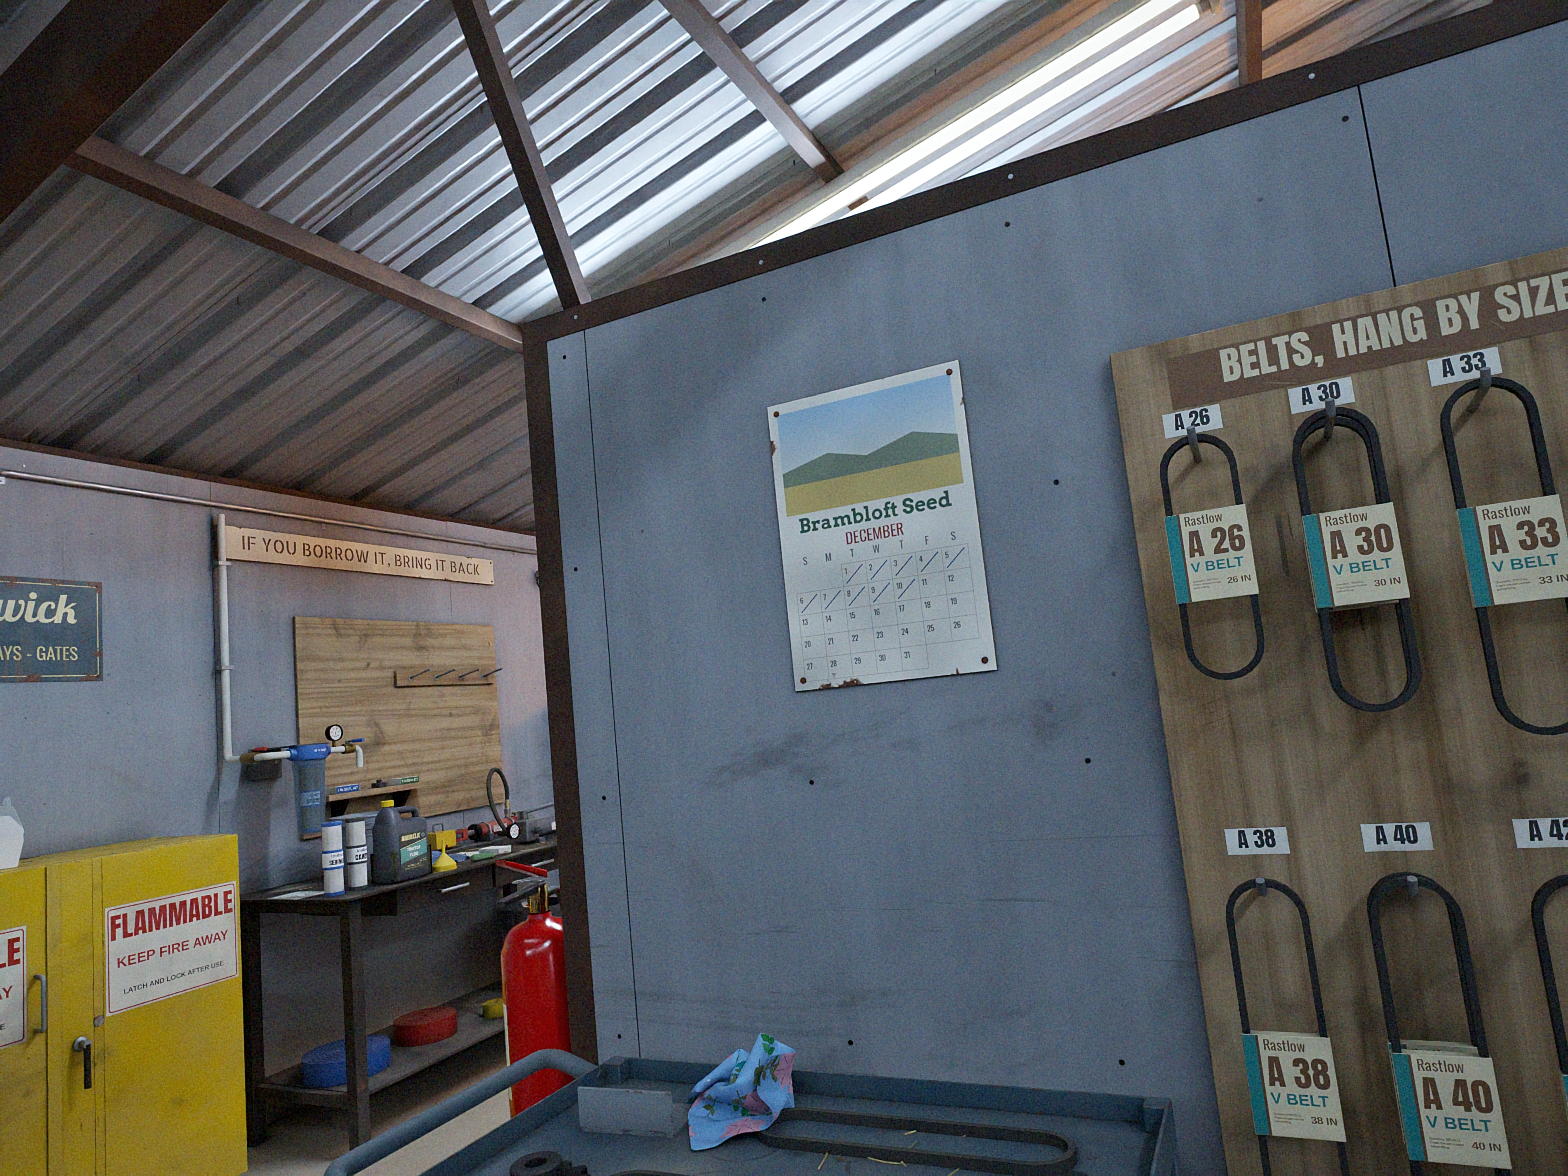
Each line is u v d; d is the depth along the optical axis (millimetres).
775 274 1592
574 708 1712
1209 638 1254
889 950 1433
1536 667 1104
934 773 1421
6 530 3137
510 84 1700
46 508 3251
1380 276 1214
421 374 3664
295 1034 3775
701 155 3039
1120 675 1317
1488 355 1143
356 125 2488
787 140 2945
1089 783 1325
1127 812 1301
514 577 5269
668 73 2654
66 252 2574
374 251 2948
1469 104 1184
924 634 1436
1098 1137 1129
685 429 1649
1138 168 1351
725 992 1546
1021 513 1390
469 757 4766
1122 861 1300
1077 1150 1103
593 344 1747
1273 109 1278
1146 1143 1103
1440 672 1143
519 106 1714
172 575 3599
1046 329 1392
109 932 2819
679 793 1607
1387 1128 1136
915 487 1458
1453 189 1186
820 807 1495
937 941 1402
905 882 1429
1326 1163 1160
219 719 3682
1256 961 1207
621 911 1641
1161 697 1275
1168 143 1334
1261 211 1278
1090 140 1380
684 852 1595
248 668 3816
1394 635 1166
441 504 4816
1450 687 1138
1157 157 1341
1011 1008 1351
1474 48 1186
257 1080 3510
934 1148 1143
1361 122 1234
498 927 4803
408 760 4430
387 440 4050
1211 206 1306
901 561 1460
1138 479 1305
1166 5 2750
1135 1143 1106
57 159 1980
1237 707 1235
